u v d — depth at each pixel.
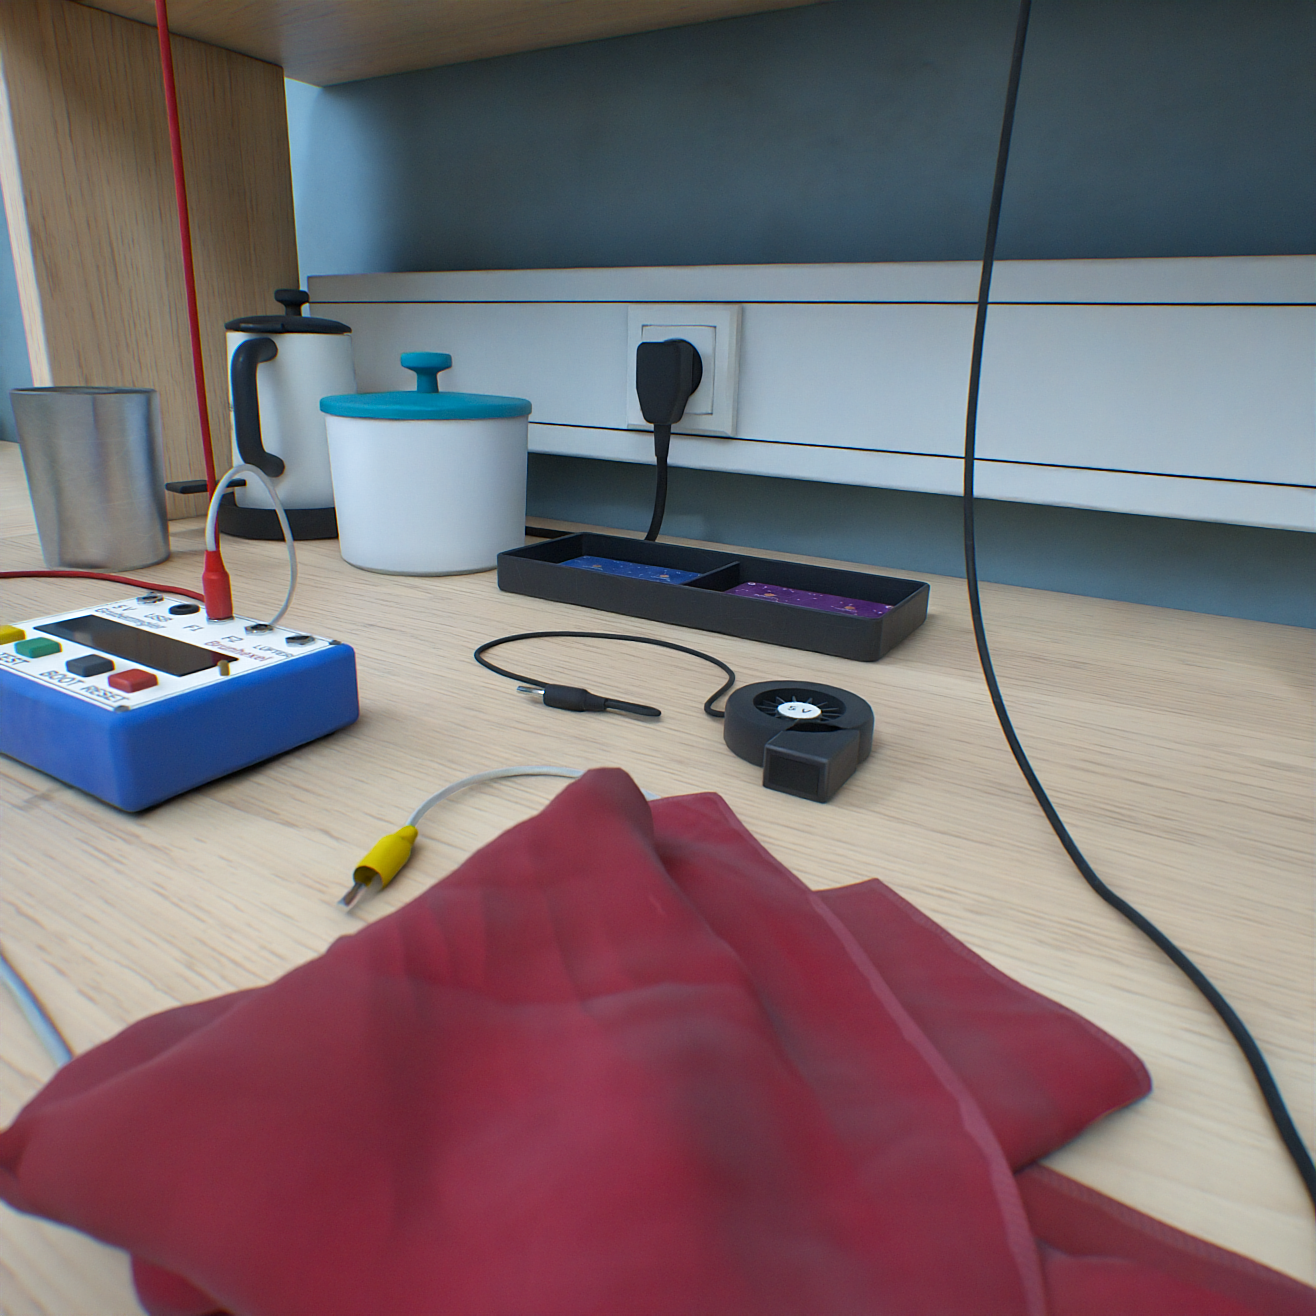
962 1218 0.140
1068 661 0.446
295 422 0.652
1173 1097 0.182
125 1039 0.159
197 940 0.221
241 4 0.599
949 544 0.610
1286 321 0.445
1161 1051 0.195
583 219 0.693
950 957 0.221
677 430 0.623
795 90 0.592
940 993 0.207
